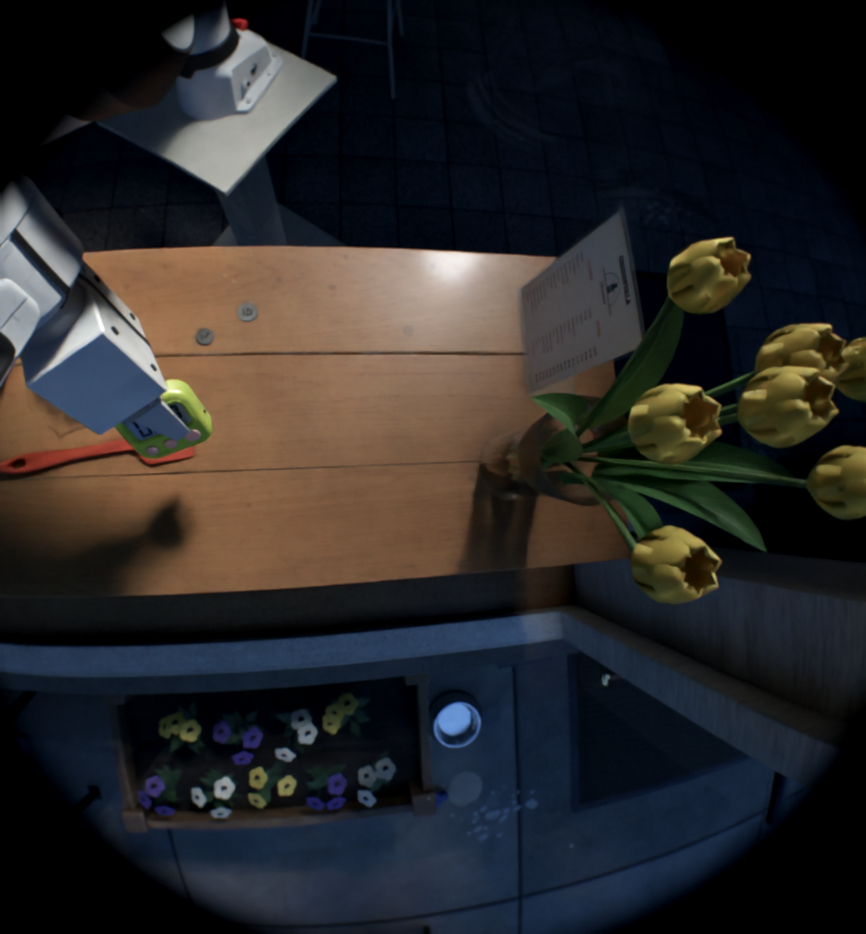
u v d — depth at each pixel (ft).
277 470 1.672
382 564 1.708
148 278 1.646
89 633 2.499
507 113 5.479
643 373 1.019
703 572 0.679
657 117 5.948
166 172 4.647
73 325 0.792
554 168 5.513
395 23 5.345
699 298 0.691
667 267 5.674
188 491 1.609
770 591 1.517
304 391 1.715
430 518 1.756
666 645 2.113
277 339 1.714
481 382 1.843
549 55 5.722
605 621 2.619
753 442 5.672
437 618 2.882
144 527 1.569
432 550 1.746
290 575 1.646
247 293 1.709
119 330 0.871
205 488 1.620
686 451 0.617
